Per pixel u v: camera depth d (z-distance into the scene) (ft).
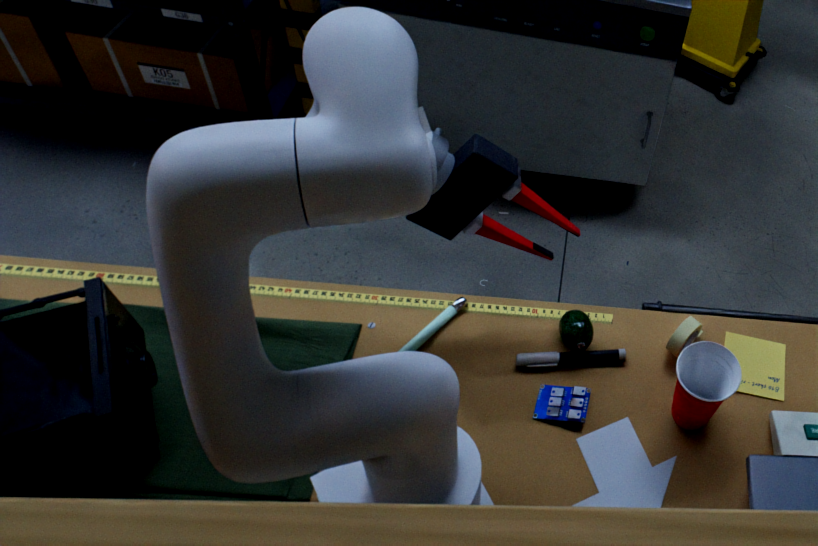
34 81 6.101
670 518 0.717
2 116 6.362
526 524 0.677
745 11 8.655
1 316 2.107
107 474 2.234
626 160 7.049
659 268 7.121
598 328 3.089
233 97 6.400
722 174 8.362
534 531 0.675
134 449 2.212
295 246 6.222
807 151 9.102
